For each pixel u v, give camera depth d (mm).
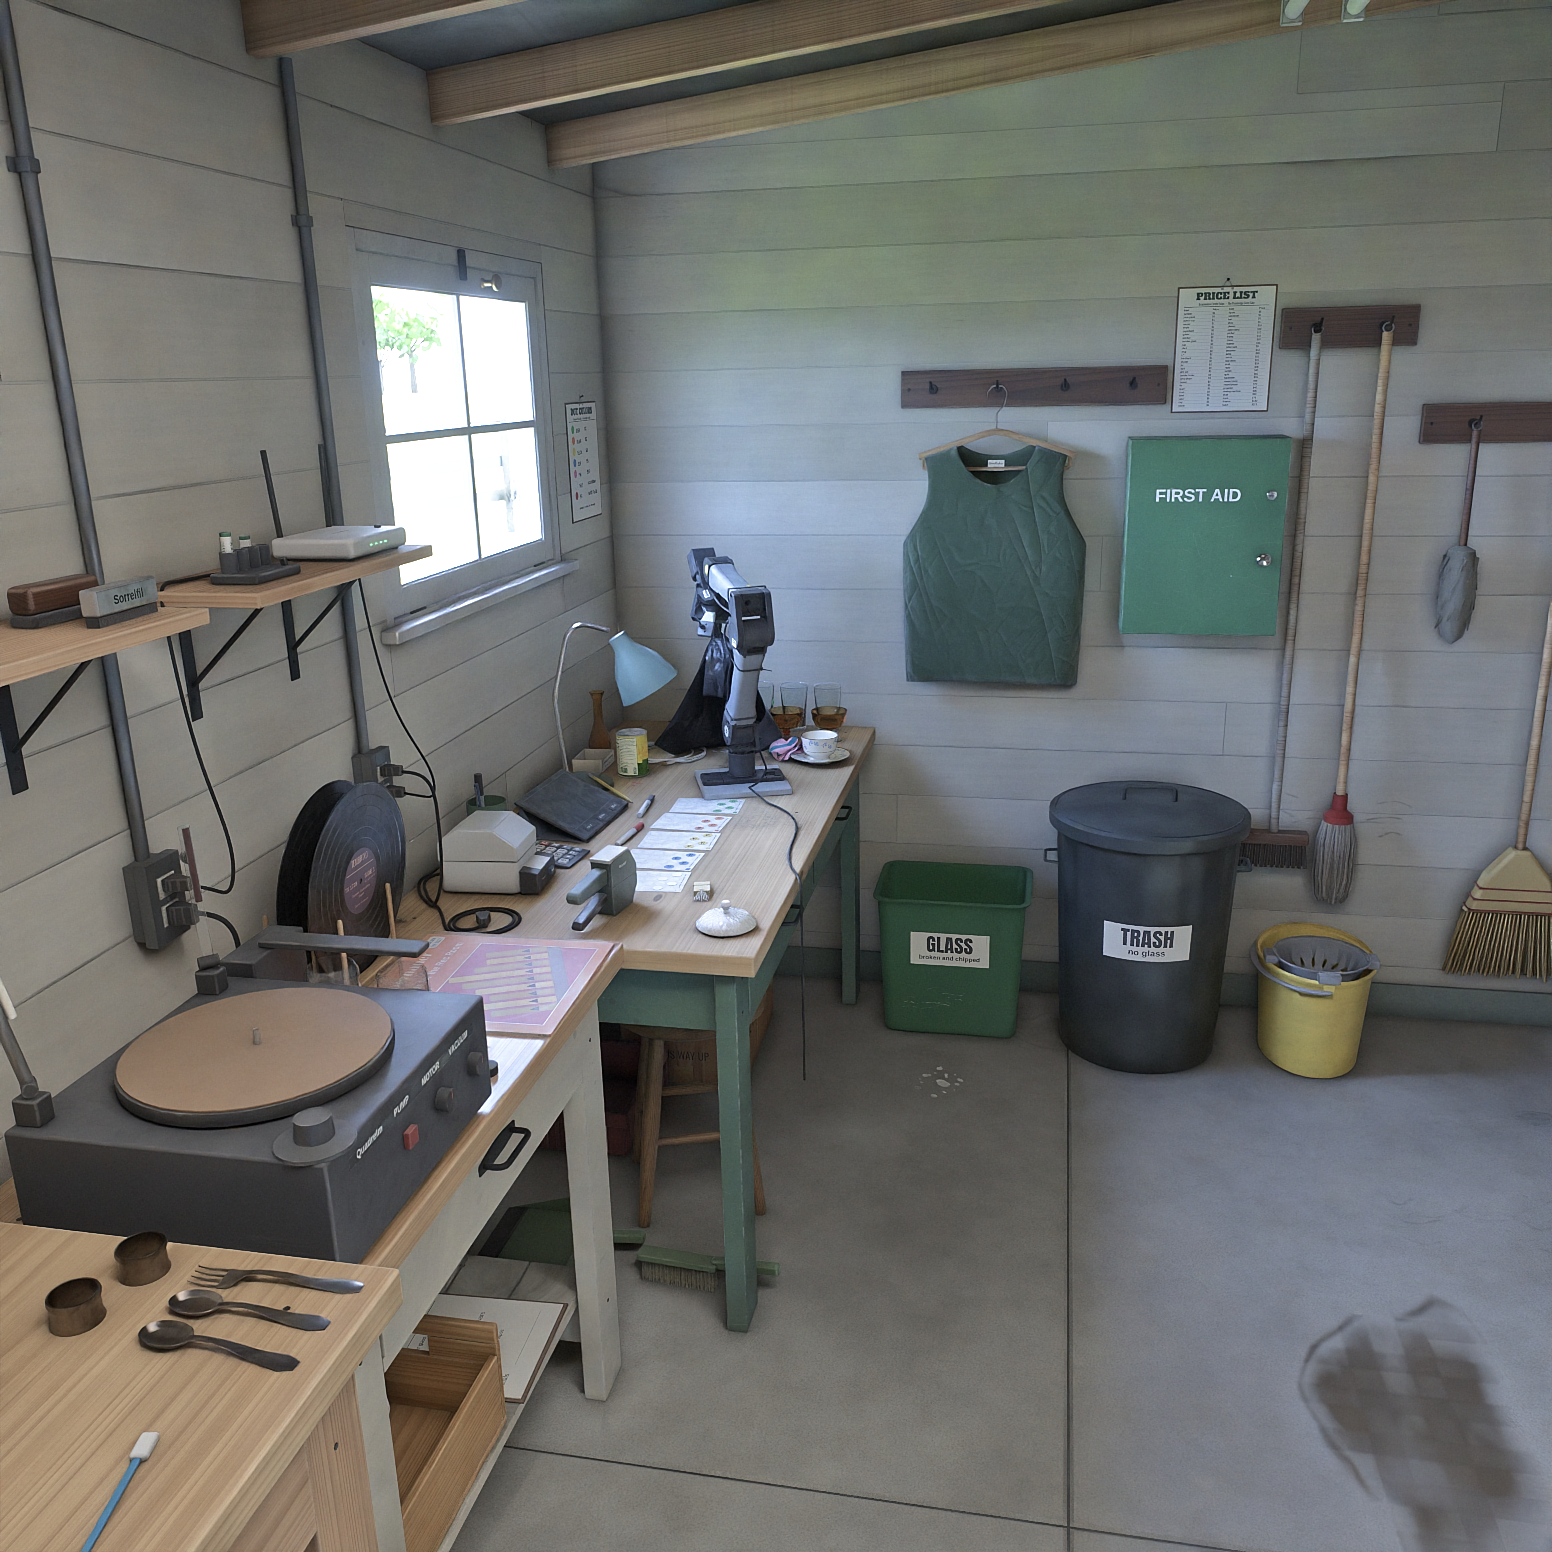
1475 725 3353
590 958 2110
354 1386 1240
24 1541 950
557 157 3098
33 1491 993
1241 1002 3669
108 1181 1369
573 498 3344
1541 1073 3292
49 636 1442
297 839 1938
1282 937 3526
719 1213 2820
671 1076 3336
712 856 2674
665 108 3021
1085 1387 2317
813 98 2954
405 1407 2015
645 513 3623
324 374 2172
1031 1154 3004
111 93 1695
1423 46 2969
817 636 3625
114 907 1756
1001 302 3295
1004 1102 3219
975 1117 3157
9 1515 973
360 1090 1444
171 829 1864
